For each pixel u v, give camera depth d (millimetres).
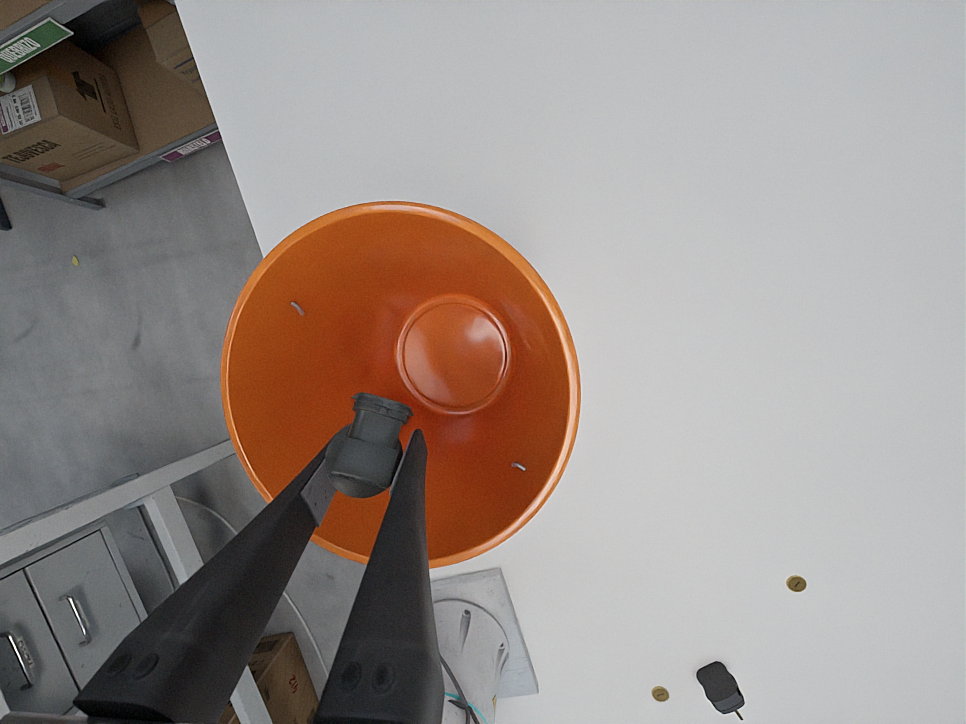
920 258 412
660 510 486
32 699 754
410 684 69
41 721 79
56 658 805
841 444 445
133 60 1168
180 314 1379
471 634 486
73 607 836
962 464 428
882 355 428
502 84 459
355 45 481
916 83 396
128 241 1379
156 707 74
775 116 419
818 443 448
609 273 464
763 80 417
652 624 504
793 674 483
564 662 530
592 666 524
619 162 448
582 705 533
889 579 453
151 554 1522
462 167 477
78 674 828
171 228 1345
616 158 448
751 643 487
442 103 472
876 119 405
